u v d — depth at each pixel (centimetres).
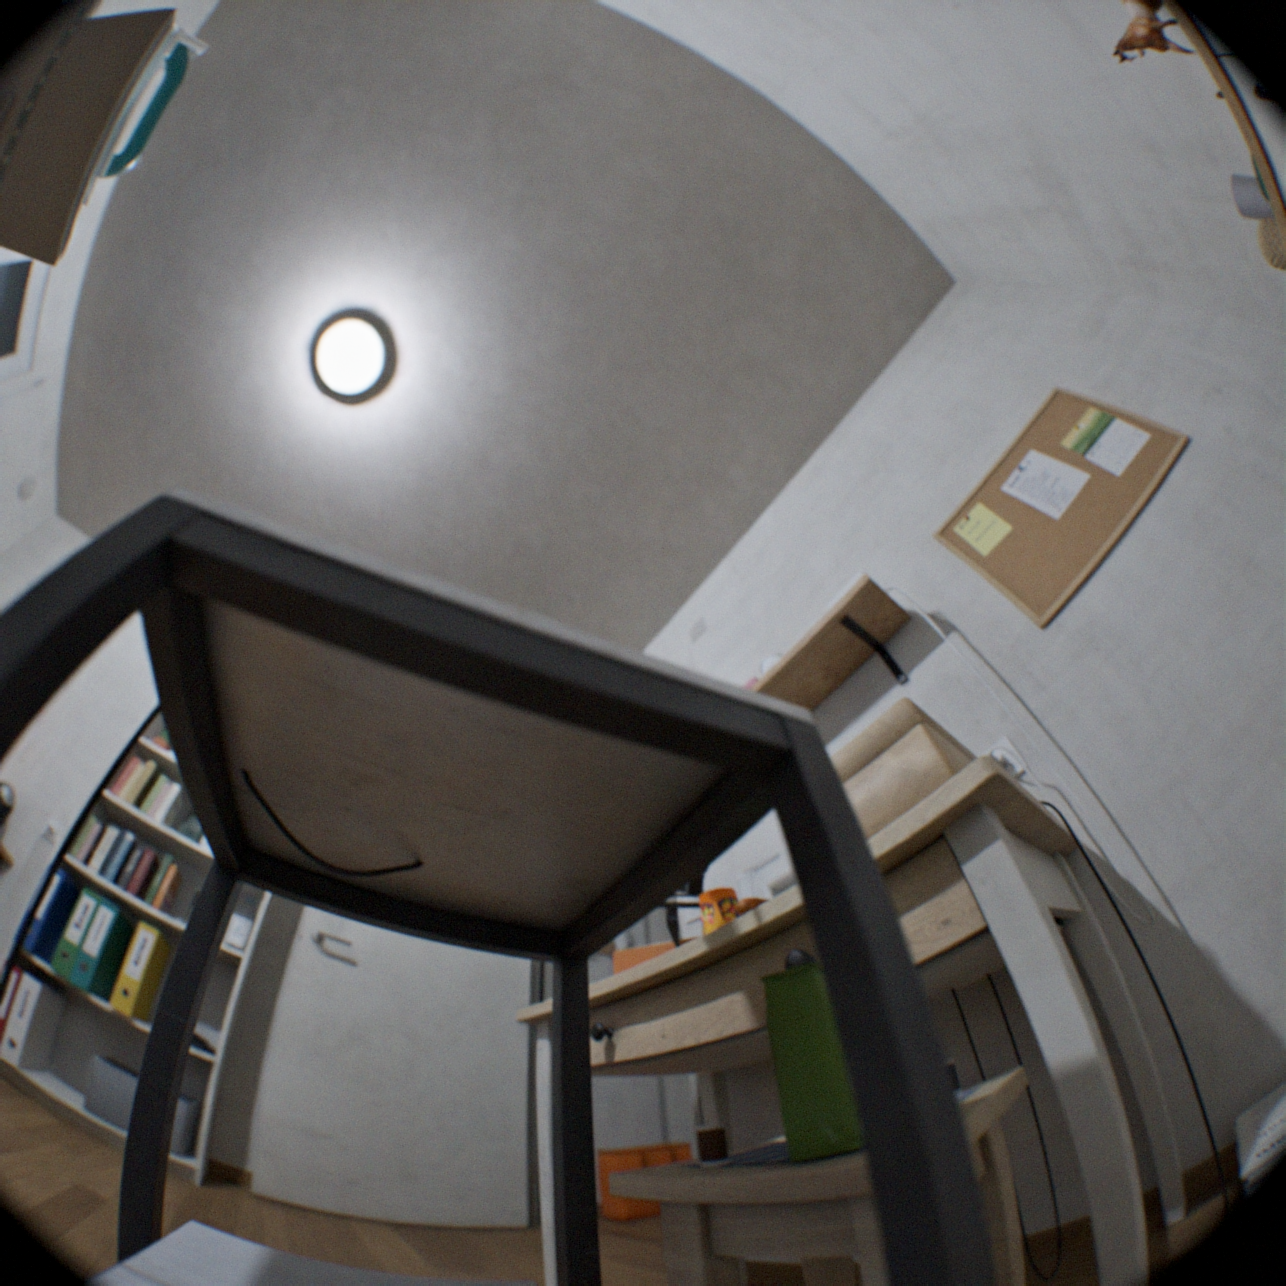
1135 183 34.0
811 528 167.5
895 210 124.8
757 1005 46.6
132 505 170.0
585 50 88.7
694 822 38.6
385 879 46.4
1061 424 85.1
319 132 94.5
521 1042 149.5
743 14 60.9
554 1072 41.4
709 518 202.8
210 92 64.2
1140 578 60.2
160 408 146.6
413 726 32.3
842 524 152.9
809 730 33.1
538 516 198.3
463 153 111.7
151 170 77.8
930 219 114.7
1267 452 33.0
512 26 78.8
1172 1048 21.0
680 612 227.5
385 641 23.9
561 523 200.7
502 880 46.1
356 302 140.1
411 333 150.5
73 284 91.7
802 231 133.8
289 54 65.6
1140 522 62.1
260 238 116.0
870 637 114.2
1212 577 45.2
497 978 167.1
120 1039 64.4
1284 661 28.6
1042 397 92.9
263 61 63.5
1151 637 55.4
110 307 110.5
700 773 36.7
